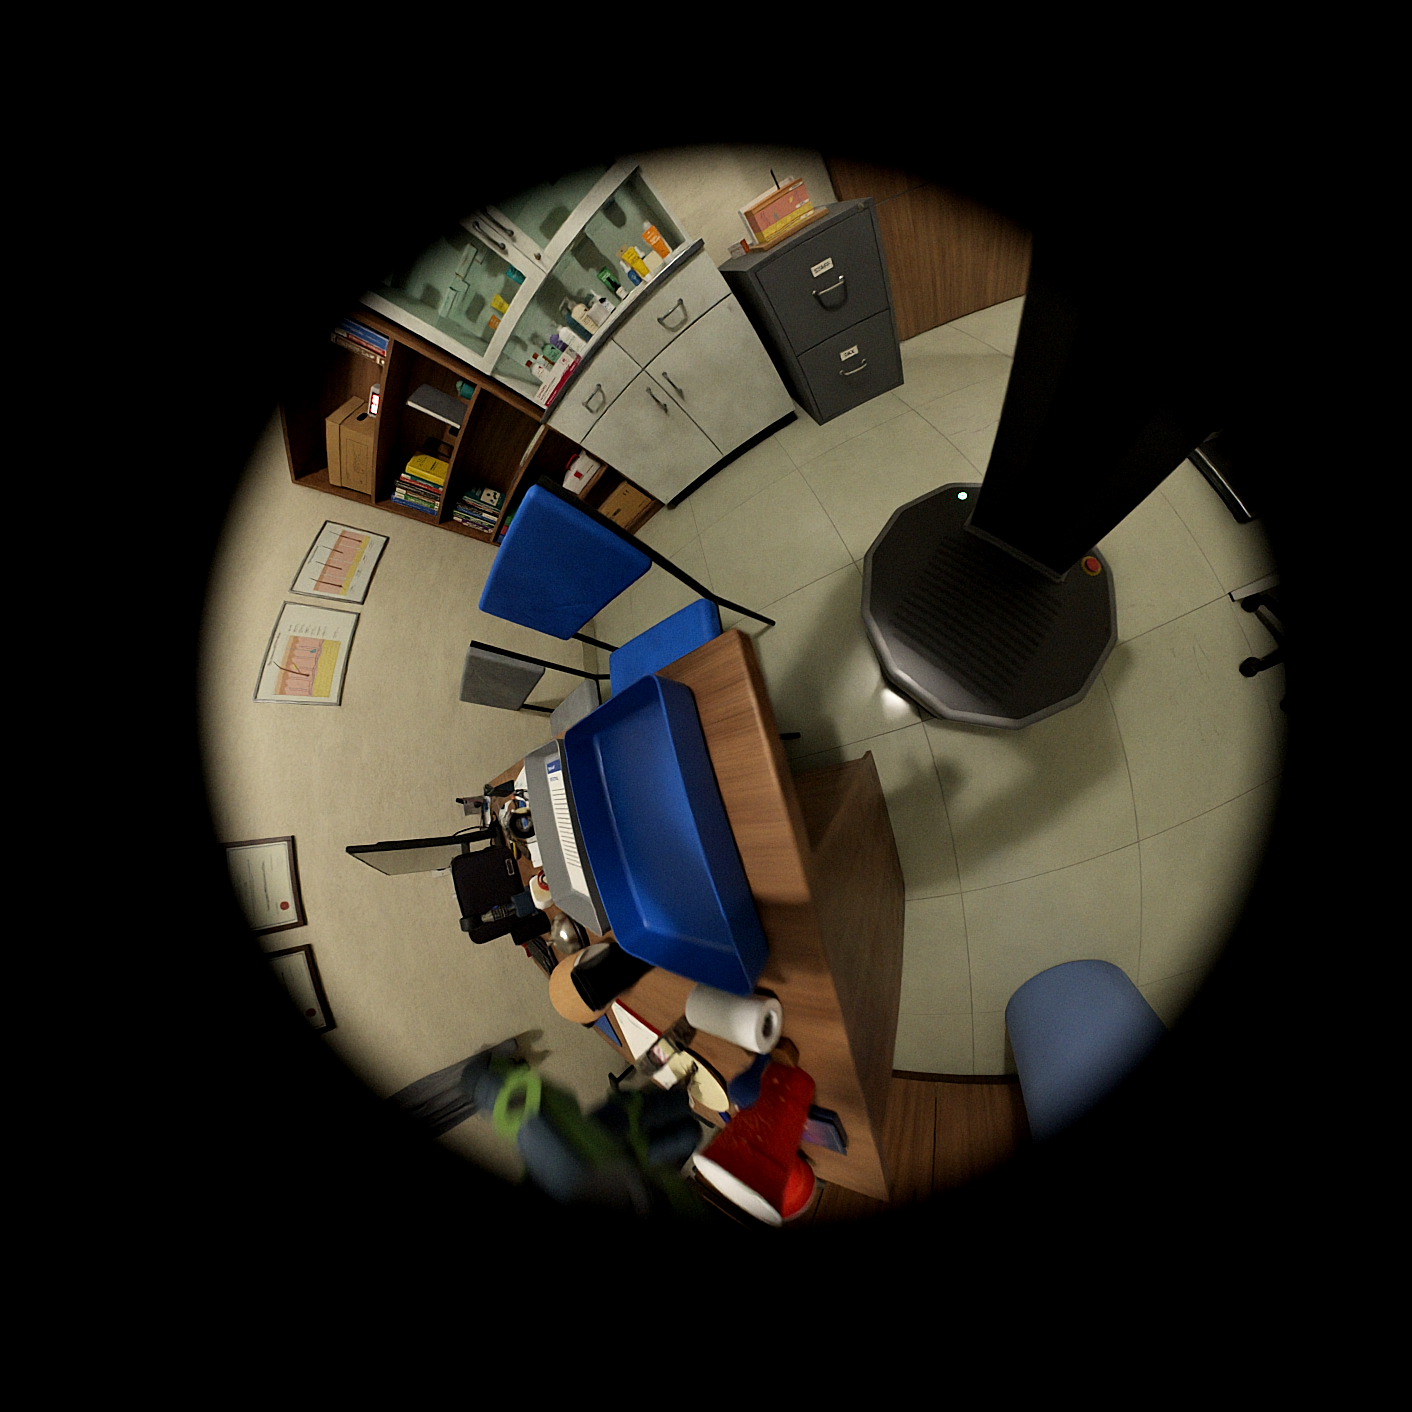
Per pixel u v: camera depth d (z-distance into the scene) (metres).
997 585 0.430
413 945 0.408
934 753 0.695
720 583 1.165
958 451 0.638
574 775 0.247
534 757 0.354
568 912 0.267
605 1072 0.605
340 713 0.460
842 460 0.881
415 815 0.617
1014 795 0.552
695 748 0.181
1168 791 0.276
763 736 0.174
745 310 0.573
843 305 0.432
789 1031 0.137
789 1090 0.103
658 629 0.688
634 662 0.734
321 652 0.414
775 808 0.166
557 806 0.340
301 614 0.344
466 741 0.897
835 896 0.225
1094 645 0.314
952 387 0.610
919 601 0.525
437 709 0.816
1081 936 0.343
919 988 0.578
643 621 1.443
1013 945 0.457
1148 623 0.338
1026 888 0.482
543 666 0.786
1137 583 0.350
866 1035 0.171
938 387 0.641
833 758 0.861
